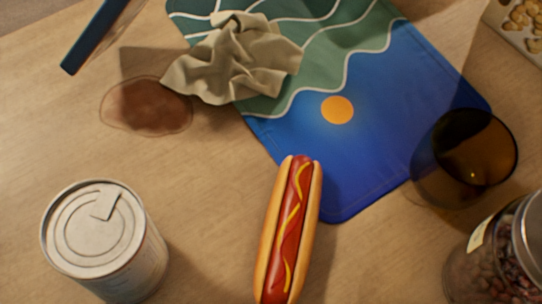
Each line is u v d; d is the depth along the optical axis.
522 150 0.535
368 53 0.580
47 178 0.504
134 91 0.549
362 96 0.555
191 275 0.468
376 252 0.483
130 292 0.421
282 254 0.447
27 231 0.480
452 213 0.502
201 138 0.528
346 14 0.603
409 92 0.559
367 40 0.588
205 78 0.556
